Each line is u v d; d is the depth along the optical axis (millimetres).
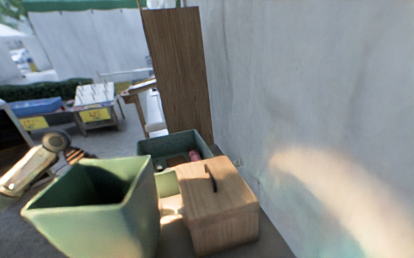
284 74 758
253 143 1214
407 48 391
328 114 619
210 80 1800
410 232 461
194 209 546
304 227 888
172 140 1120
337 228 686
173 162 1047
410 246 469
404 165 439
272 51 778
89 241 450
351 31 469
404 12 384
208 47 1660
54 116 4210
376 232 542
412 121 410
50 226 421
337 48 544
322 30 579
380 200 505
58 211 396
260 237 648
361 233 597
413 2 372
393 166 457
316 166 719
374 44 430
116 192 610
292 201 941
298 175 851
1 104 1981
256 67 951
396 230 488
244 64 1098
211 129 1479
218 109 1725
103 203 629
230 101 1455
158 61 1181
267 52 830
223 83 1452
